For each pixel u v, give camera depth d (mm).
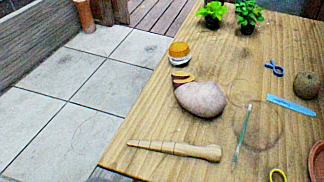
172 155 454
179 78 591
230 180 427
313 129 526
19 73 1461
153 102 549
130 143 459
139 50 1762
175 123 510
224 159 456
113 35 1880
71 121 1258
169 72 631
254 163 455
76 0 1695
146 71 1594
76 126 1238
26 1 1576
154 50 1777
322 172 449
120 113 1318
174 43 665
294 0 1733
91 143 1172
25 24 1432
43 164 1084
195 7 924
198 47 727
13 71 1421
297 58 722
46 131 1206
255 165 452
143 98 556
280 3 1676
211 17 789
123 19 1984
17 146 1141
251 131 509
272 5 1642
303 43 788
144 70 1600
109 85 1471
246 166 449
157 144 455
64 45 1737
